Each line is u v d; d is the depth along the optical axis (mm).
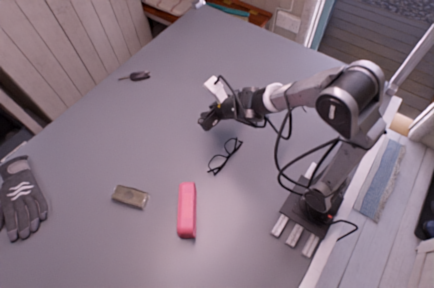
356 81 379
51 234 721
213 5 1541
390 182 1534
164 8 1611
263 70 1016
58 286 658
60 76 1413
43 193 780
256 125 640
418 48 814
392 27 2243
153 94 963
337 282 1292
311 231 692
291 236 692
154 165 821
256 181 791
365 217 1447
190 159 830
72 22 1324
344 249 1367
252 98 571
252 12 1617
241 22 1163
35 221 720
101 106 939
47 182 797
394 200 1492
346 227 1422
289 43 1092
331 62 1035
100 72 1620
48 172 813
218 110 703
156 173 808
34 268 679
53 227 730
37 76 1311
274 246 699
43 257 692
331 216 643
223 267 676
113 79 1003
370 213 1451
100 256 691
